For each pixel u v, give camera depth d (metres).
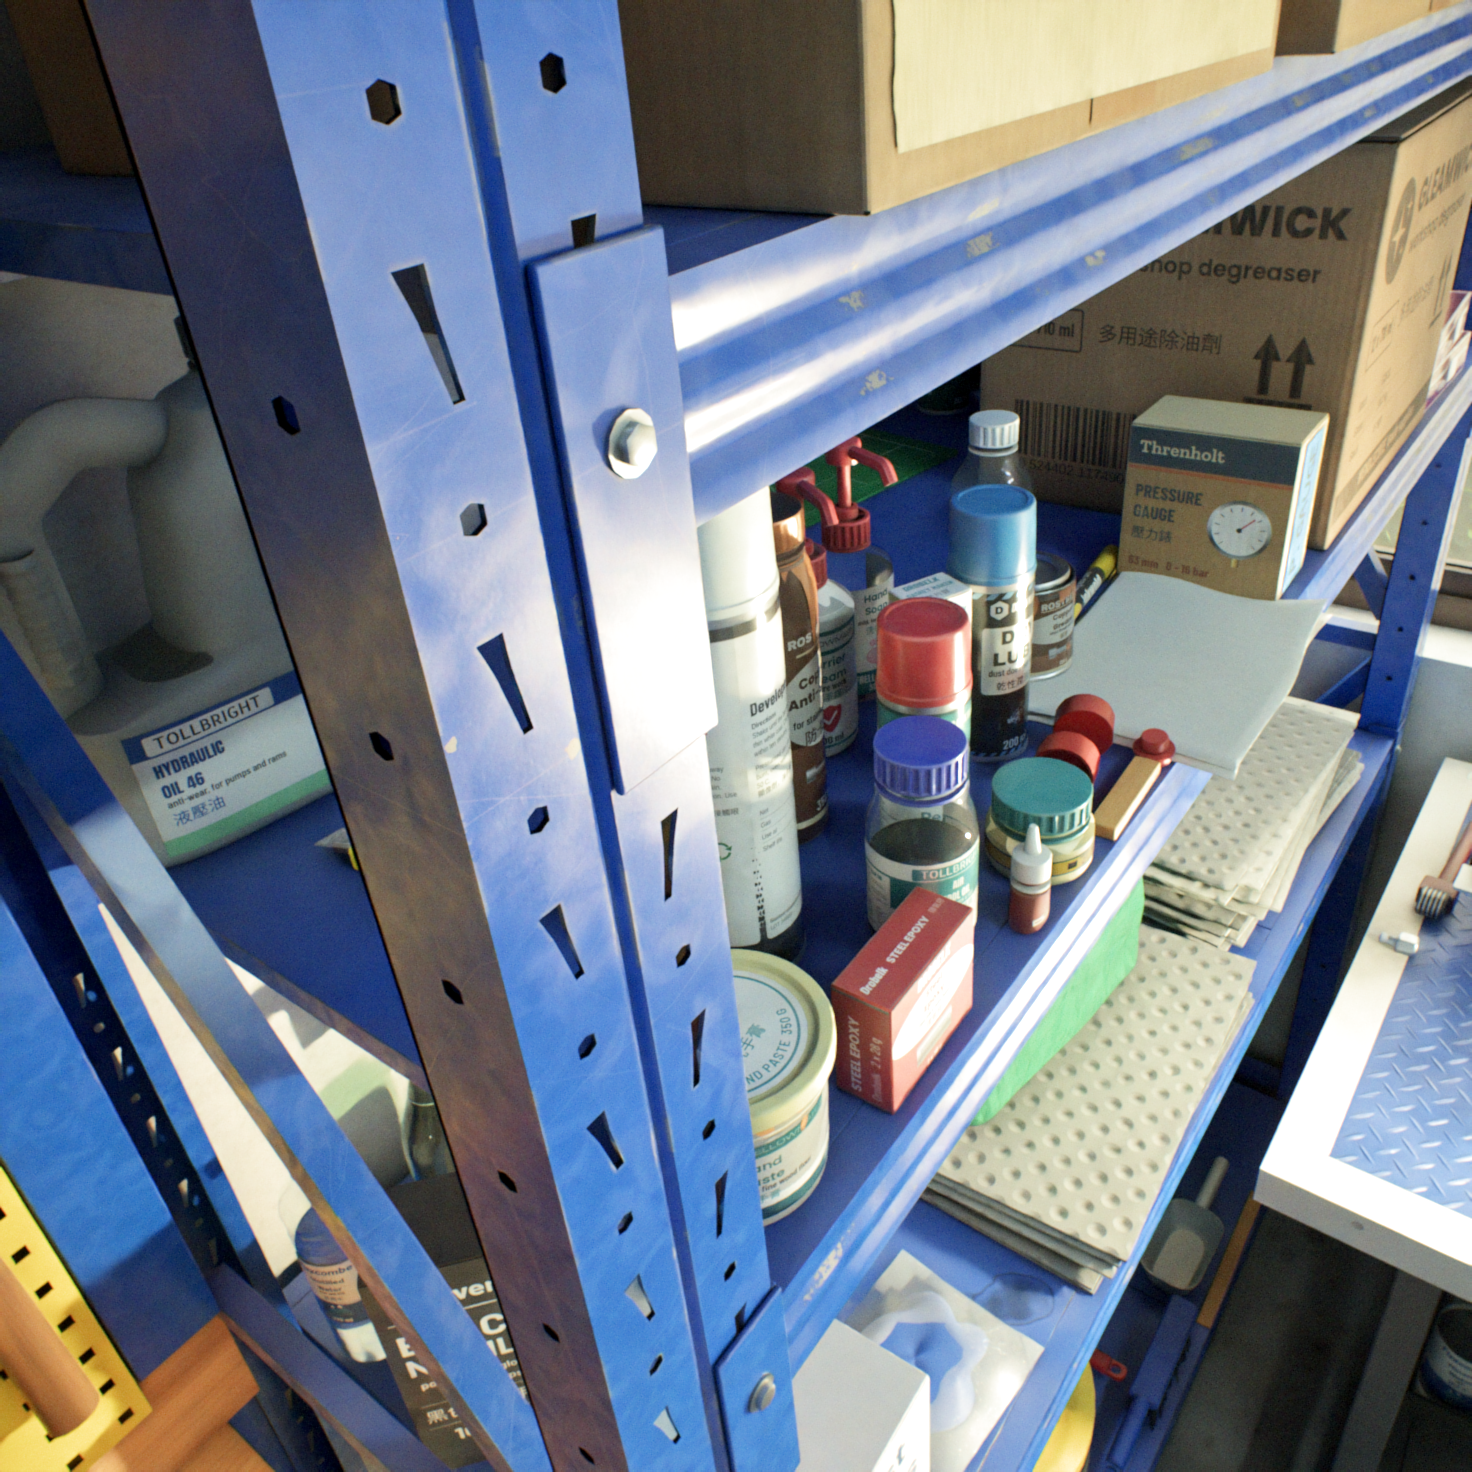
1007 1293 1.023
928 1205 1.101
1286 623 0.858
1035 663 0.818
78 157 0.527
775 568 0.516
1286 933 1.355
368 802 0.284
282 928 0.674
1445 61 0.835
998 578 0.686
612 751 0.291
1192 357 0.949
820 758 0.676
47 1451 0.832
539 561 0.258
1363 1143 1.172
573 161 0.237
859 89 0.289
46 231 0.420
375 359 0.213
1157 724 0.768
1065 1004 1.148
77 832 0.556
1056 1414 0.984
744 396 0.300
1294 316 0.891
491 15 0.214
